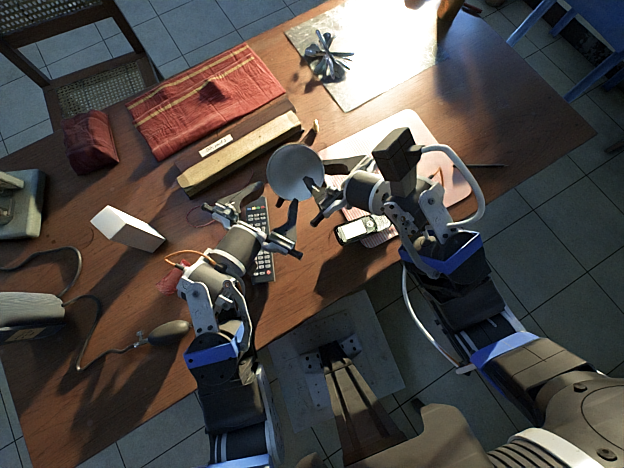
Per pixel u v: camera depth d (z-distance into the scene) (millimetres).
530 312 1285
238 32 1721
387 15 757
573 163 1472
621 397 166
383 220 599
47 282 587
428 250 327
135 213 623
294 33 745
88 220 620
